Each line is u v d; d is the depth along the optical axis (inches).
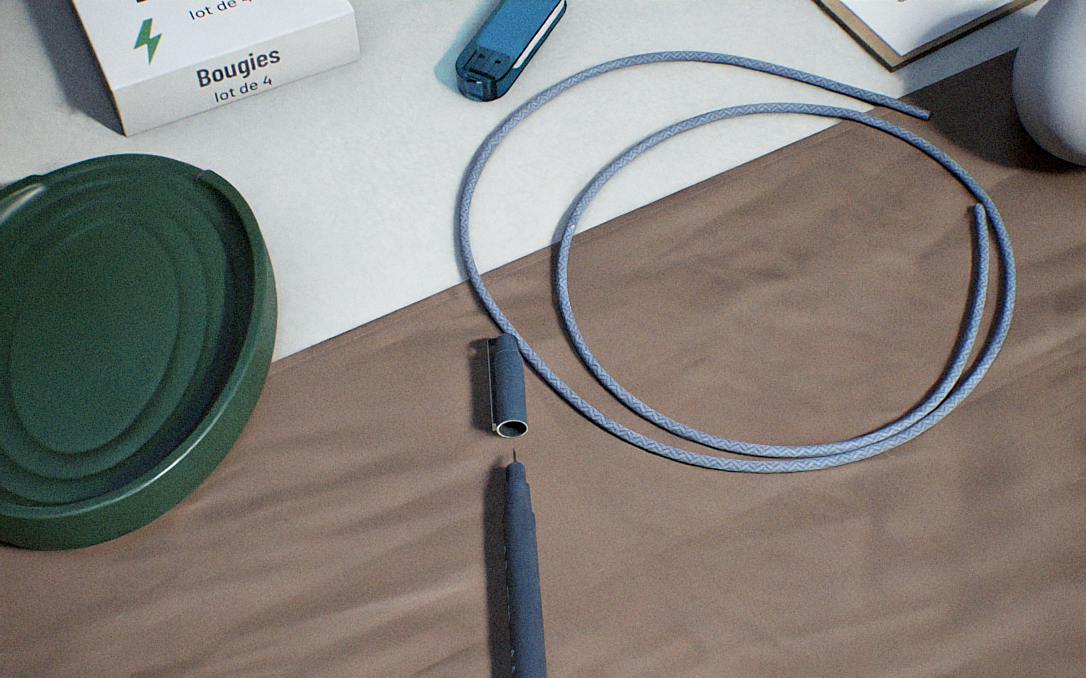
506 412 19.31
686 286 20.86
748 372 20.05
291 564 18.61
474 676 17.75
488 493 19.11
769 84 23.03
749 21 23.80
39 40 23.90
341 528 18.88
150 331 20.21
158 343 20.09
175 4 22.90
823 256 21.10
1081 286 20.72
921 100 22.71
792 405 19.75
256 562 18.64
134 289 20.62
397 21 23.97
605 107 22.84
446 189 22.00
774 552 18.56
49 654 18.02
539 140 22.49
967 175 21.68
